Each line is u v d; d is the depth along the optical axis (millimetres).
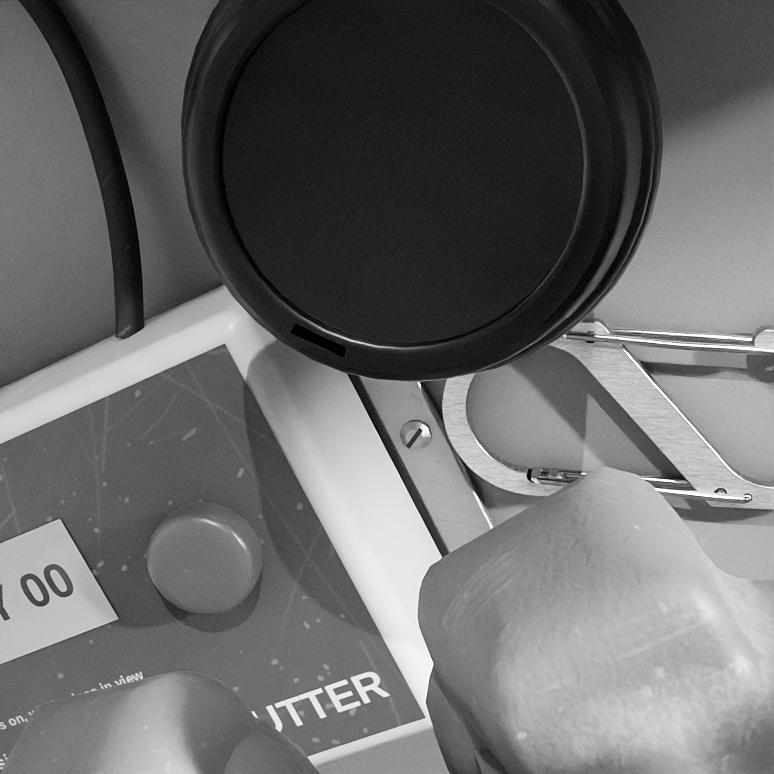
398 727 290
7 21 301
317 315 196
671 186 287
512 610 74
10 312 324
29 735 86
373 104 186
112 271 316
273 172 191
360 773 350
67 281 319
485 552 78
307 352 196
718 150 283
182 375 271
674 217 289
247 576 276
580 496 78
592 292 196
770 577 312
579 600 72
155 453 278
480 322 192
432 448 313
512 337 190
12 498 288
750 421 301
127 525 285
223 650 291
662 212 289
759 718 71
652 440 301
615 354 296
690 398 302
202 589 279
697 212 288
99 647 296
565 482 306
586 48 178
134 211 310
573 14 178
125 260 297
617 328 298
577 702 71
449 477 315
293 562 281
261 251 194
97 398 277
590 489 79
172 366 271
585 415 307
